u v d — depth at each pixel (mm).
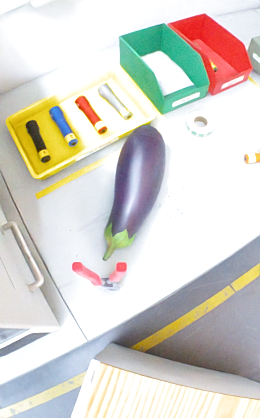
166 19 967
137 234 723
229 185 770
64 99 845
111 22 869
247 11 1060
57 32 799
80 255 703
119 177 673
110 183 765
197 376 899
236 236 724
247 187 769
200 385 695
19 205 742
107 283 608
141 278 688
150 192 666
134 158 658
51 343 632
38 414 1227
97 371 628
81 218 734
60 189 758
